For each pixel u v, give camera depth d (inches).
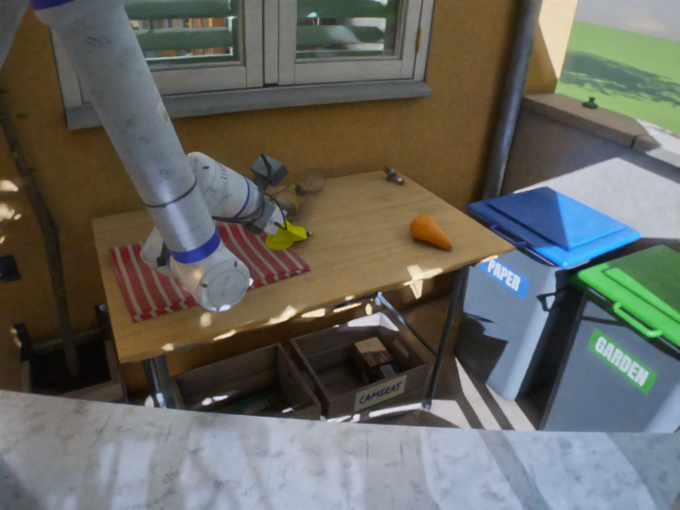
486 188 75.41
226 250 32.22
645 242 59.78
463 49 62.75
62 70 42.33
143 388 64.98
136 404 62.66
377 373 66.46
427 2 57.04
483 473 27.87
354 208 54.48
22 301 50.74
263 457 28.11
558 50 71.34
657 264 50.90
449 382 69.59
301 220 51.31
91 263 52.68
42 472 25.90
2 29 22.10
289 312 38.18
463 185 75.85
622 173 60.68
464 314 69.68
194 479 26.52
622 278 48.01
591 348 50.85
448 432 30.39
